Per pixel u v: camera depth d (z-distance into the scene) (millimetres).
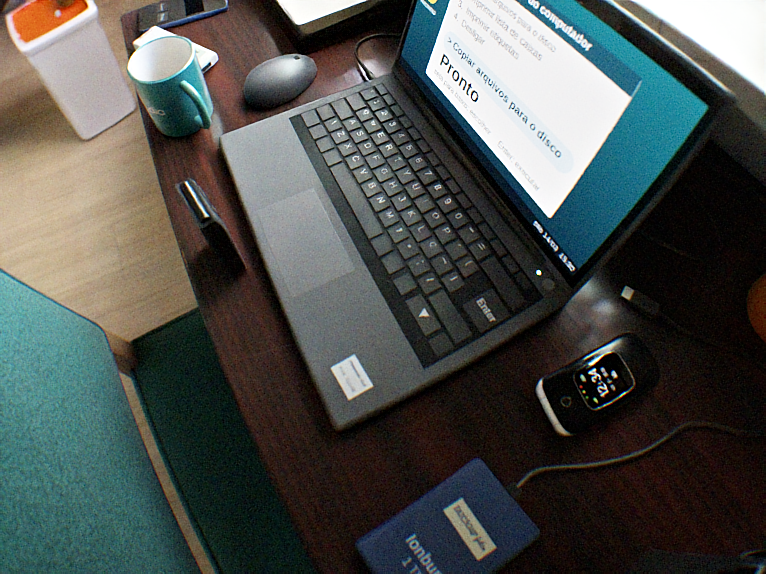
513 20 409
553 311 373
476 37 454
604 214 340
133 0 2170
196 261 438
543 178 395
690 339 347
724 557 156
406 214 449
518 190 423
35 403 311
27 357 343
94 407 391
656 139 297
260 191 476
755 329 335
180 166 525
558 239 383
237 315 398
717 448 272
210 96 584
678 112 281
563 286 381
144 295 1126
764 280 343
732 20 365
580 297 392
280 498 284
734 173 472
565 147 371
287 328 389
